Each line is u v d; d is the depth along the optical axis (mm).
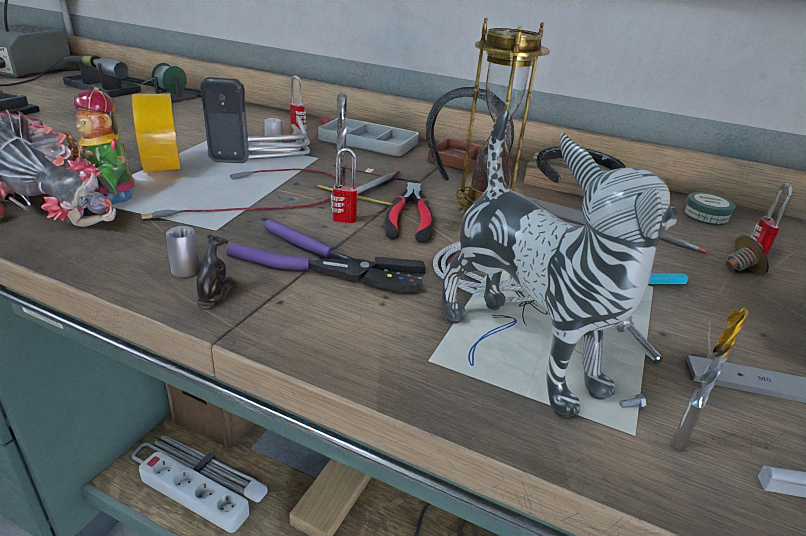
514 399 455
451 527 1116
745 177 845
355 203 707
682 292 625
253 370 475
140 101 757
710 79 832
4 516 1159
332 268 593
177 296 549
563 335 413
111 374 1123
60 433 1047
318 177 849
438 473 428
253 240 660
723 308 601
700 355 525
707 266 684
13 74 1224
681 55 834
